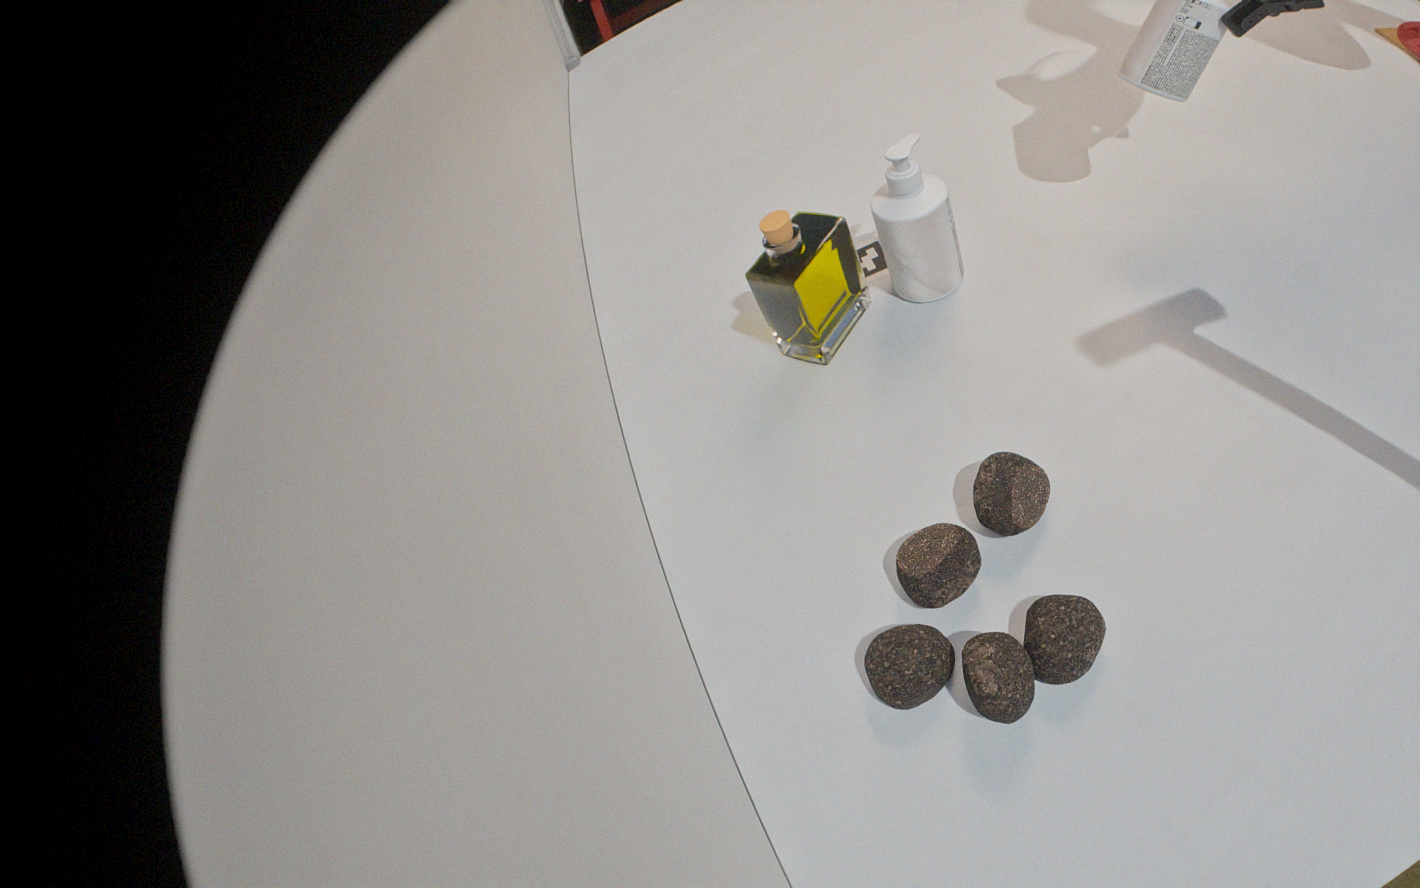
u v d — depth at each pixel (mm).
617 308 766
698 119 884
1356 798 579
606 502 573
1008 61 868
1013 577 642
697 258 779
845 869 581
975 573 615
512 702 303
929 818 590
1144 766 594
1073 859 577
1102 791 590
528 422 451
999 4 934
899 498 667
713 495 679
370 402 235
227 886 80
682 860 412
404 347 278
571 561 448
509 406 423
